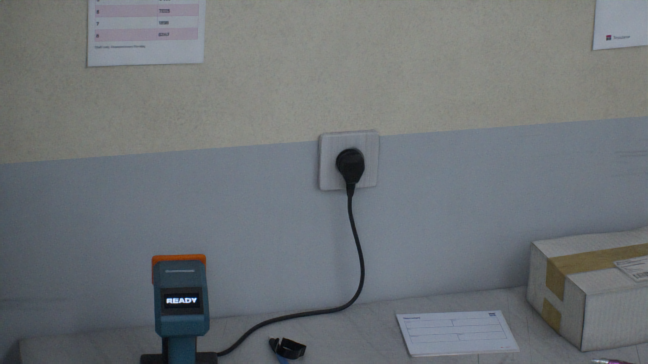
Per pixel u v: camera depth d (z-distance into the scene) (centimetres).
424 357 201.3
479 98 208.6
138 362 197.0
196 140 199.0
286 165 204.2
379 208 210.9
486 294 218.0
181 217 202.7
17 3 185.2
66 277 201.3
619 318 204.0
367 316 210.7
